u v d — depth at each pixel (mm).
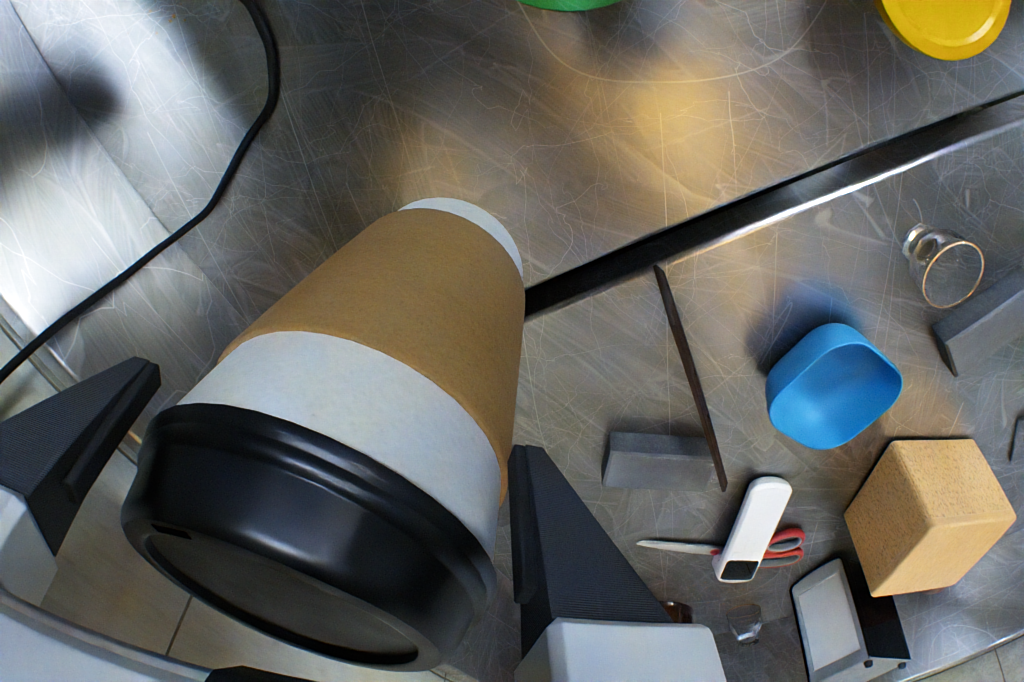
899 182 303
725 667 689
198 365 359
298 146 323
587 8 187
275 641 356
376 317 85
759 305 374
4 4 231
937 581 429
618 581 67
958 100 260
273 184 341
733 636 719
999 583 532
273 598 76
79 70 282
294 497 59
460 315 98
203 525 55
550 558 68
